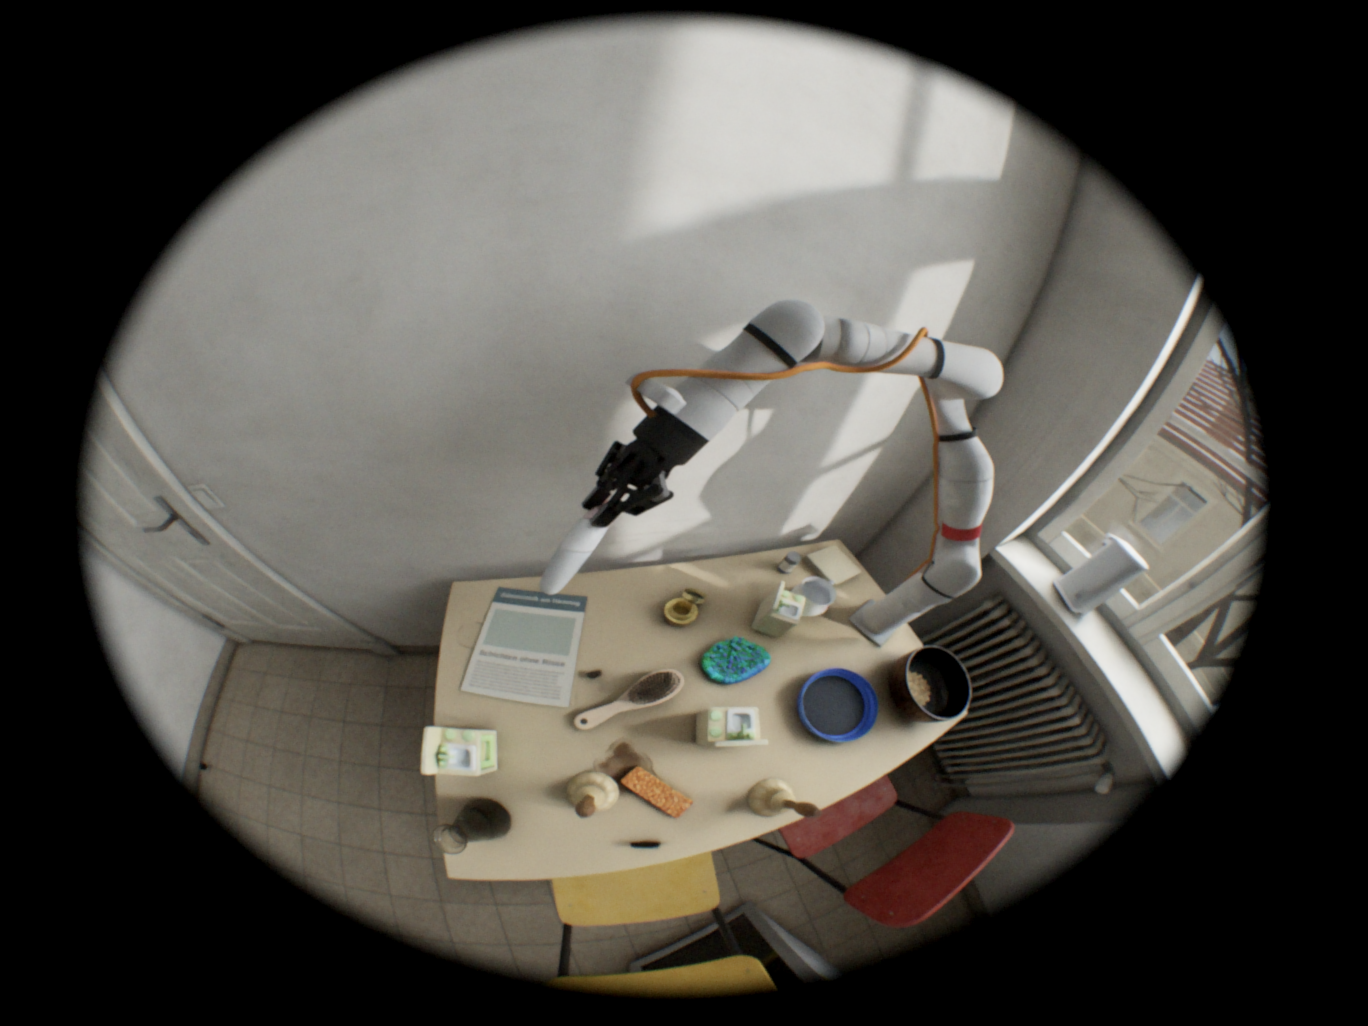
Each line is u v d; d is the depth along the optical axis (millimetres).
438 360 307
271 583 463
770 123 135
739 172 196
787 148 166
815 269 317
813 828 386
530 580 652
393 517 473
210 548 321
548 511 571
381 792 460
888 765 350
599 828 260
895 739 396
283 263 119
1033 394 468
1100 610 416
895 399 548
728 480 625
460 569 641
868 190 210
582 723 400
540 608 594
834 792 319
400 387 314
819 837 362
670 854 230
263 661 636
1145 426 280
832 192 218
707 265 299
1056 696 384
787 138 153
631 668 518
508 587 626
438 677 423
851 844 492
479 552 612
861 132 131
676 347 386
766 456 597
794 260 304
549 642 533
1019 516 558
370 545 505
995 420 592
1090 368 306
